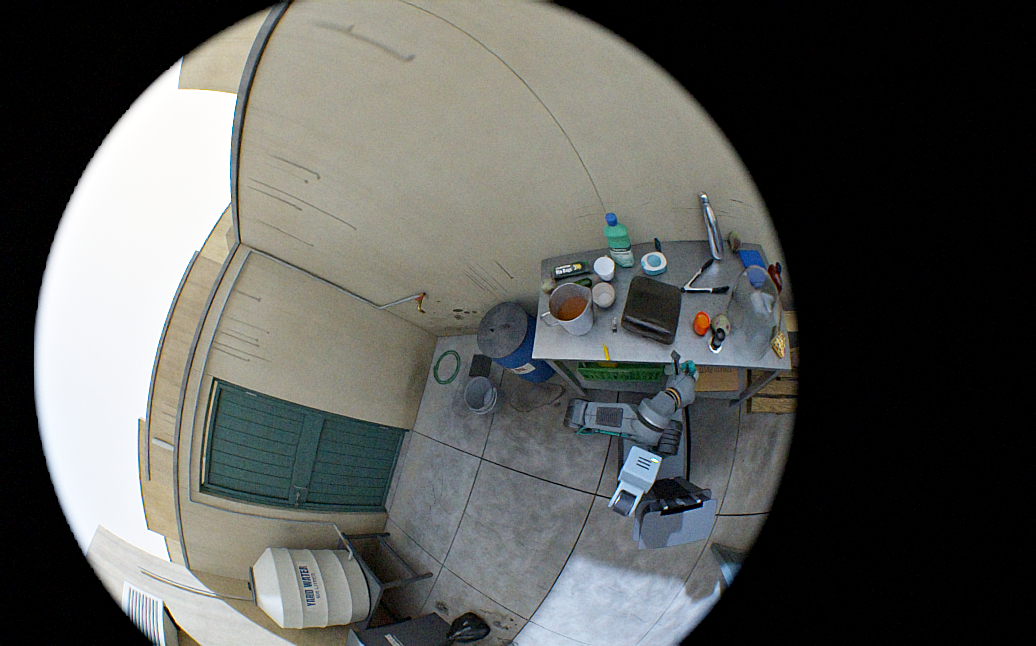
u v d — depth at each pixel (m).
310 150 0.659
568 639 0.575
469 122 0.470
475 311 1.883
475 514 1.714
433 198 0.867
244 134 0.501
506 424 1.818
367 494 2.462
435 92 0.380
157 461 1.885
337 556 1.654
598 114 0.249
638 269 0.607
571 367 1.523
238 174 0.756
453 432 2.225
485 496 1.717
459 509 1.851
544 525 1.257
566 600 0.823
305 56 0.205
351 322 2.222
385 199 0.933
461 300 1.771
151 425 1.892
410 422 2.670
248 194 0.931
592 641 0.427
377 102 0.438
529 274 1.182
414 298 1.876
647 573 0.511
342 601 1.233
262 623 0.920
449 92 0.372
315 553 1.603
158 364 2.020
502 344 1.365
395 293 1.978
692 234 0.365
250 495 1.670
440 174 0.727
